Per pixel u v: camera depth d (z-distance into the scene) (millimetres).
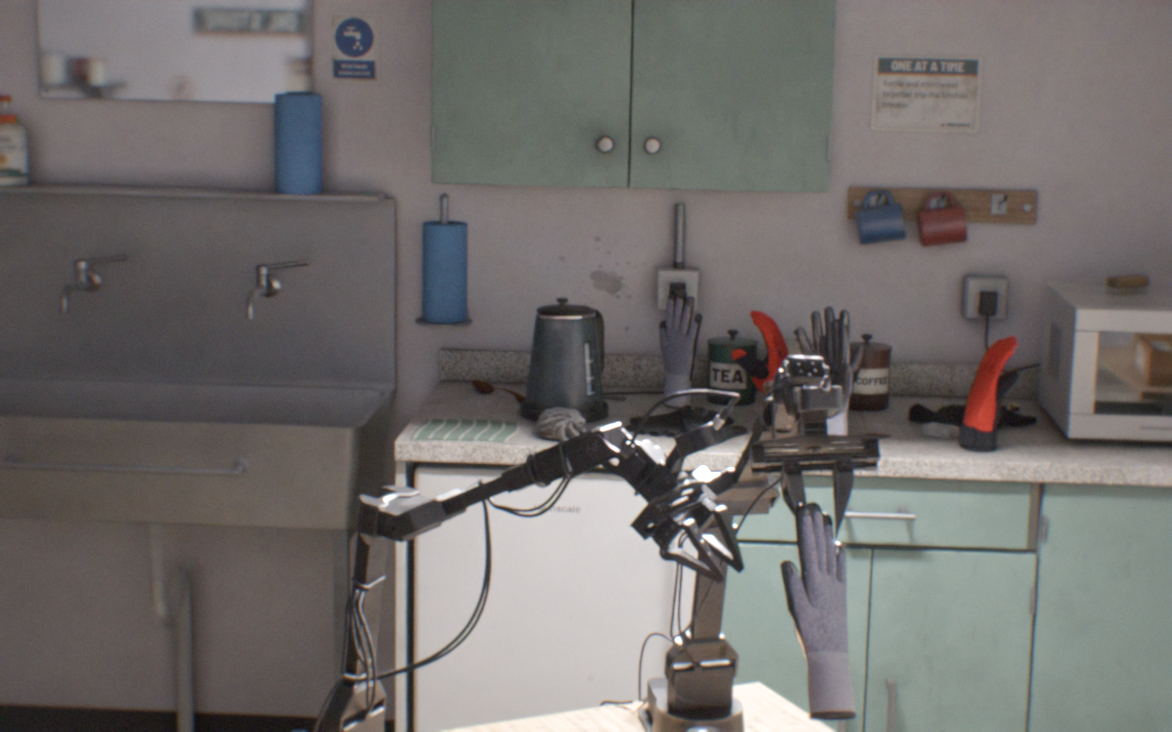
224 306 4187
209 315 4193
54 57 4116
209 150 4140
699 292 4130
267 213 4144
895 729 3651
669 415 3812
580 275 4139
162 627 4341
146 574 4321
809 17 3718
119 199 4159
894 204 4009
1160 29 3973
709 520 2220
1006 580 3586
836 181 4070
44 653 4369
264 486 3841
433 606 3663
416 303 4172
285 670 4341
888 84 4024
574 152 3792
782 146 3766
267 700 4357
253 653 4339
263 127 4124
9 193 4171
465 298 4065
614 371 4152
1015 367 4098
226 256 4167
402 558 3650
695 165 3783
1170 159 4019
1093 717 3623
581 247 4128
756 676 3649
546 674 3674
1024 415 3942
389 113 4102
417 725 3710
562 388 3771
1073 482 3526
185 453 3833
